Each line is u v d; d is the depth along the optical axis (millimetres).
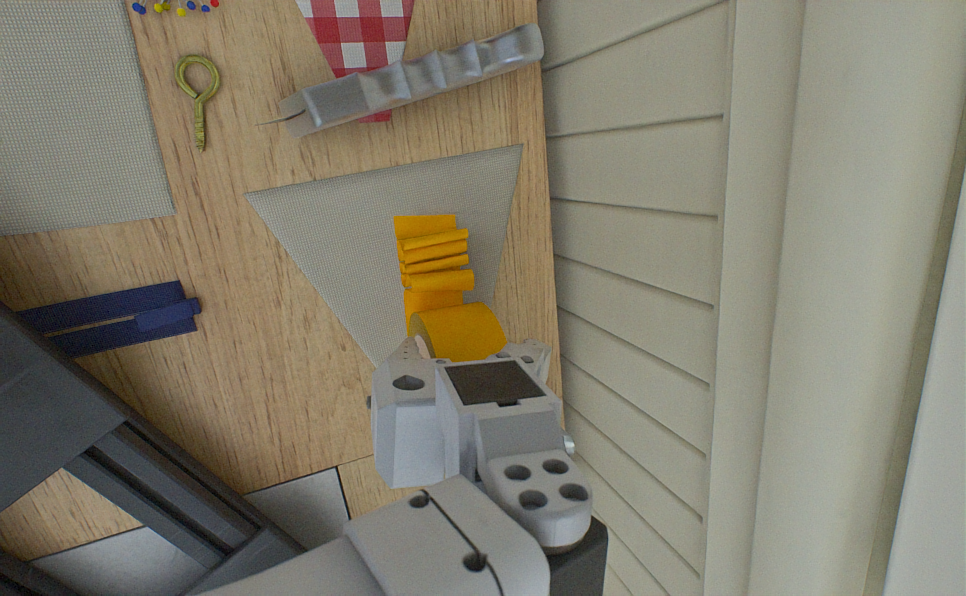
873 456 165
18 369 213
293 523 322
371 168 275
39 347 214
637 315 290
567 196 335
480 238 309
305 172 264
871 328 147
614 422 344
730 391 215
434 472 173
